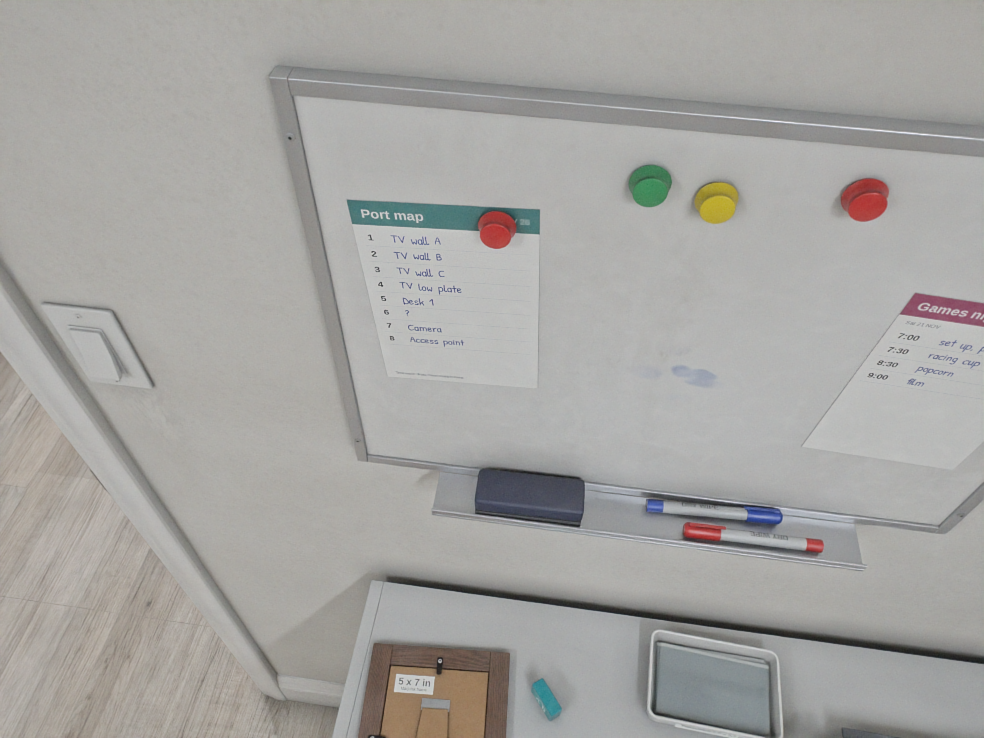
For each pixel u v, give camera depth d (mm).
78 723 1605
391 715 910
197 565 1111
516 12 418
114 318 680
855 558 733
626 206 496
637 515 760
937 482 688
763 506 756
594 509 764
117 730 1598
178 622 1752
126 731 1597
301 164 502
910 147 432
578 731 910
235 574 1142
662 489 763
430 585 1070
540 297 573
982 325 533
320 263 573
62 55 479
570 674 954
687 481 745
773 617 995
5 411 2141
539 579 1003
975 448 642
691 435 684
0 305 666
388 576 1066
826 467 694
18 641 1717
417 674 942
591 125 453
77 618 1754
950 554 807
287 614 1251
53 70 489
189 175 542
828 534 749
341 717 916
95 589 1801
